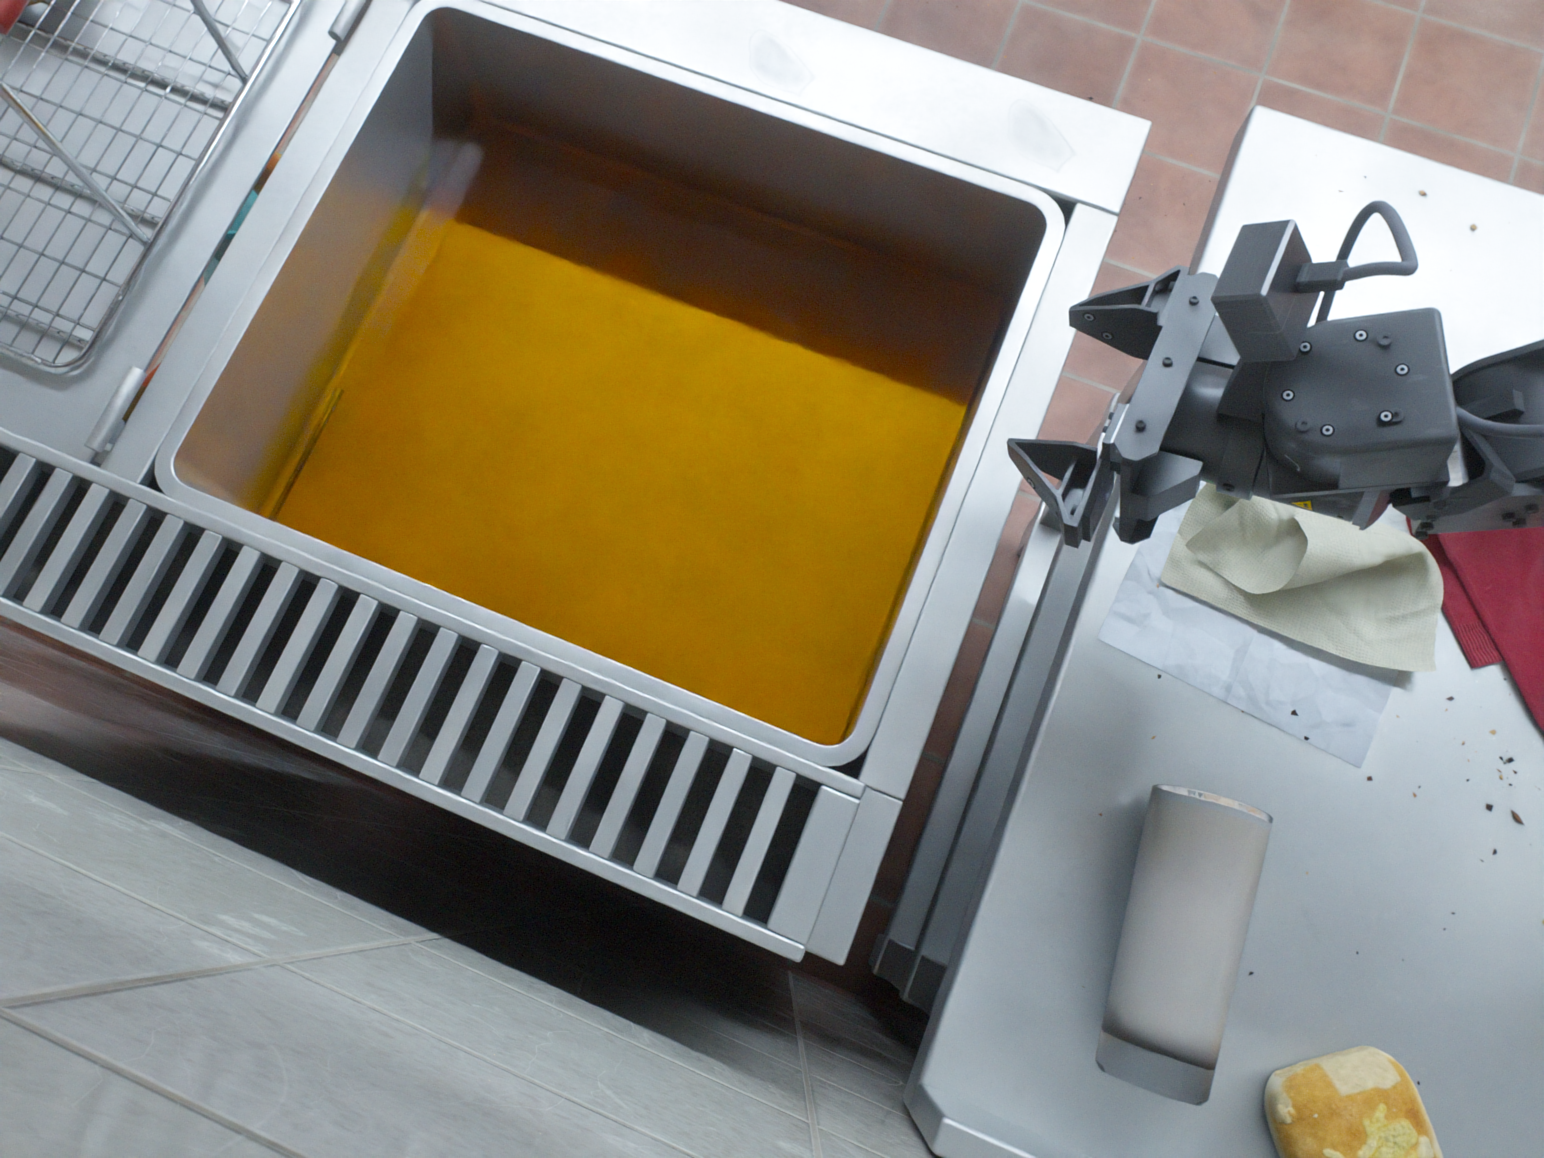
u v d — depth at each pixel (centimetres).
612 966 76.0
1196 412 57.2
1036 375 77.1
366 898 61.0
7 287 80.9
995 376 77.1
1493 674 71.1
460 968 52.8
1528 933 67.0
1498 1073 65.1
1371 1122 60.7
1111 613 72.6
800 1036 81.5
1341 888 67.9
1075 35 189.9
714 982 92.8
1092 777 70.0
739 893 53.4
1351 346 49.7
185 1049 27.7
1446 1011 66.0
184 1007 30.7
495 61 90.6
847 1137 51.9
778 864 59.0
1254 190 80.4
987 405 76.6
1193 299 57.9
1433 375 48.3
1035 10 191.4
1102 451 57.0
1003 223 84.0
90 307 80.7
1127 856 68.7
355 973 43.0
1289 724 70.5
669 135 90.5
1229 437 56.4
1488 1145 64.1
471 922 68.6
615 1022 55.9
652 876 53.8
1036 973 67.1
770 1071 61.0
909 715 71.3
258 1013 33.0
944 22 191.2
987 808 108.6
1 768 53.6
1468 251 78.7
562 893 114.9
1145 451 55.1
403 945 52.4
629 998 65.4
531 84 91.5
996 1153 55.6
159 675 56.7
